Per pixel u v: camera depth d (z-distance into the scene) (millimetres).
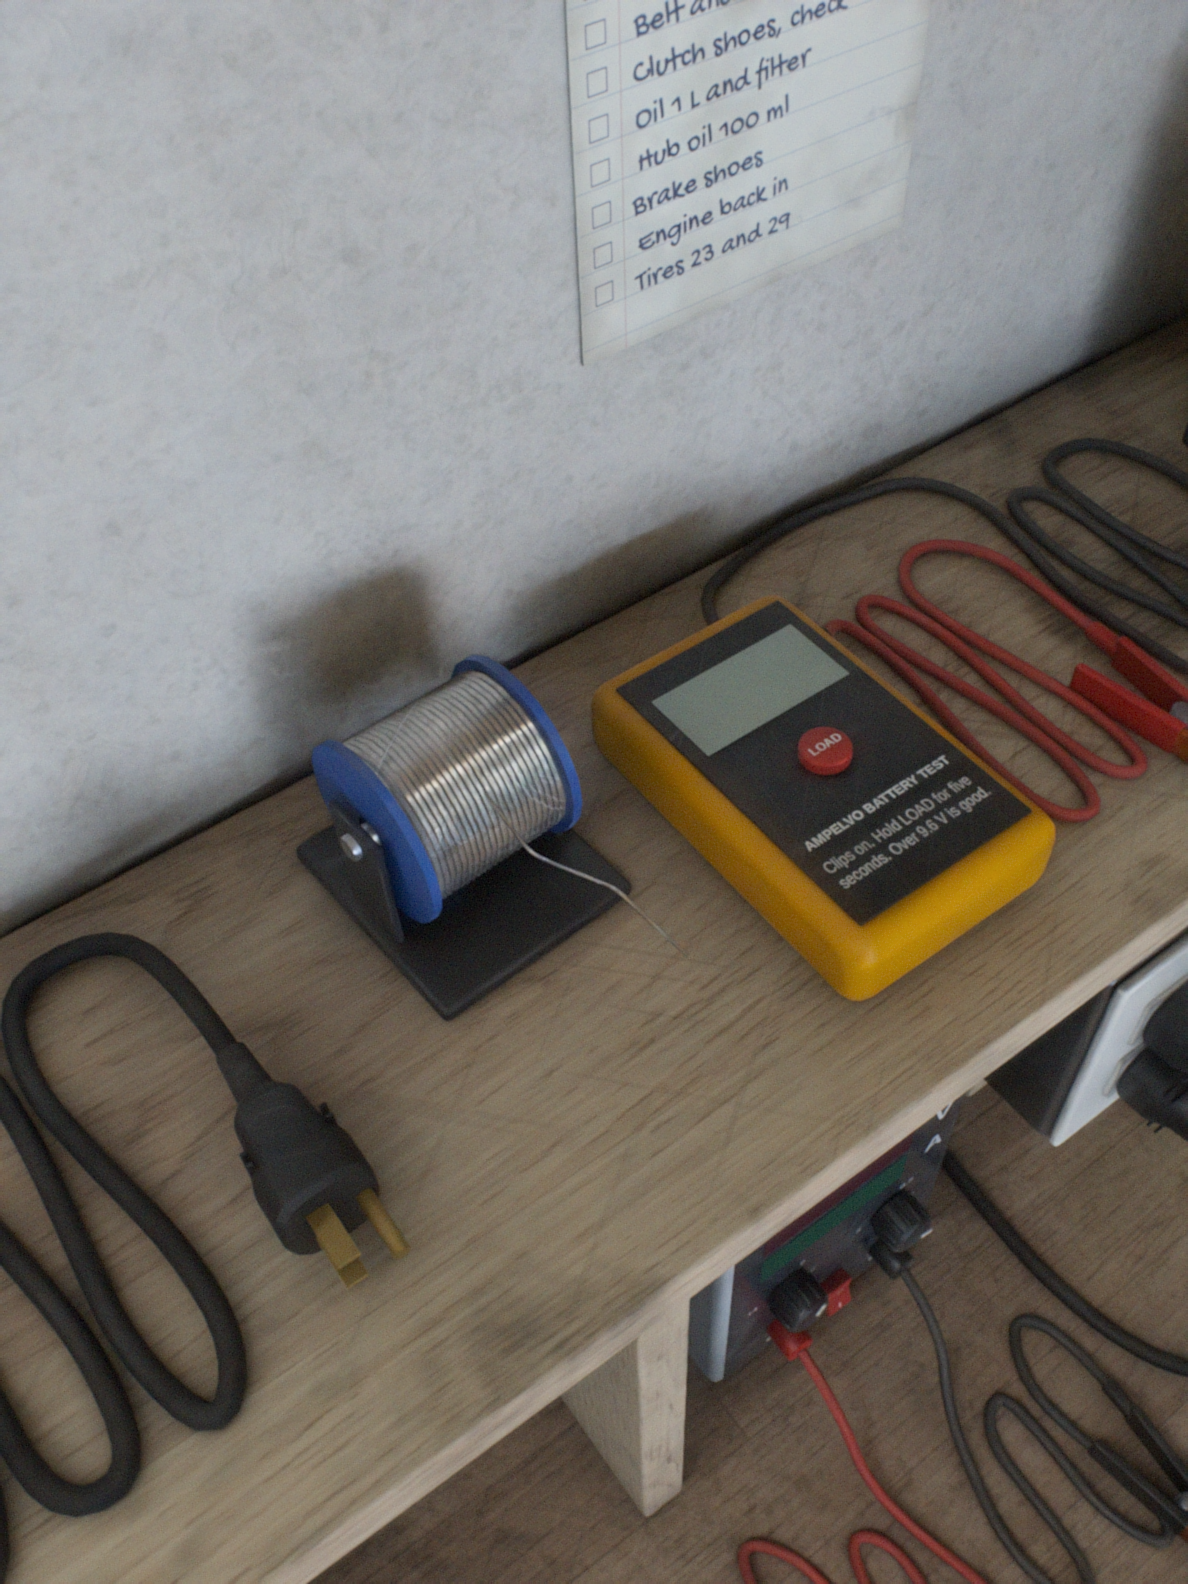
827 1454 551
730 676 451
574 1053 404
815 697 445
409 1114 394
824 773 424
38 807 419
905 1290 590
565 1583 525
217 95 321
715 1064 400
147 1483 335
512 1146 387
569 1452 554
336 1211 360
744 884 423
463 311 399
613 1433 502
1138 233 572
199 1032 412
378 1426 342
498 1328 356
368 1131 391
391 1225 355
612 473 477
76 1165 387
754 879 416
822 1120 388
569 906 429
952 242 507
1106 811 452
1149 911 428
